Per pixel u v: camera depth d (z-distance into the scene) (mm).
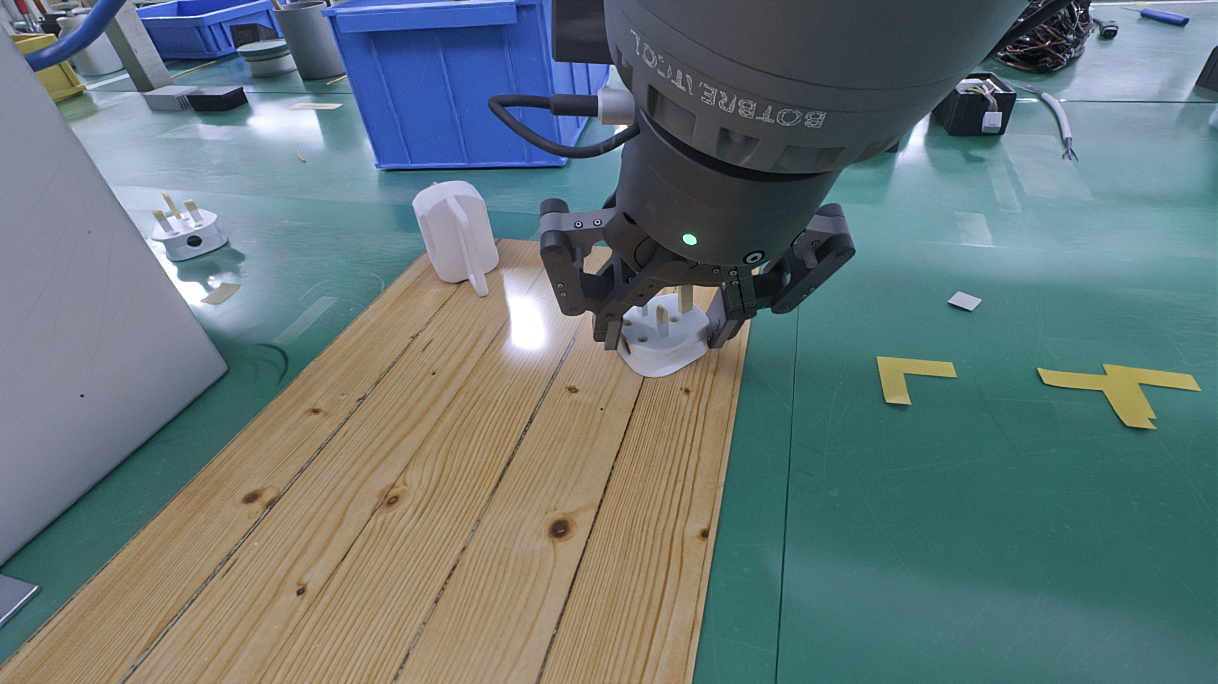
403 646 215
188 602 234
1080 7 727
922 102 131
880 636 207
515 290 398
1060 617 208
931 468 262
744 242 191
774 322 353
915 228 432
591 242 240
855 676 198
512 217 490
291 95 862
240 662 214
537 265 423
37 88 247
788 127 132
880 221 444
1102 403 285
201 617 229
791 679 198
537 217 487
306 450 295
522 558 239
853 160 148
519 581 231
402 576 237
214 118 794
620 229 225
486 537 248
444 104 545
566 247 230
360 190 561
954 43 114
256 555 249
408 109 553
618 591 225
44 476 265
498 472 275
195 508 271
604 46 231
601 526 249
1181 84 631
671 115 150
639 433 288
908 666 199
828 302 365
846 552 233
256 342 375
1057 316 339
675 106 147
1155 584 215
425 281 416
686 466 270
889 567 227
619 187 217
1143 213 426
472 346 353
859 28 107
